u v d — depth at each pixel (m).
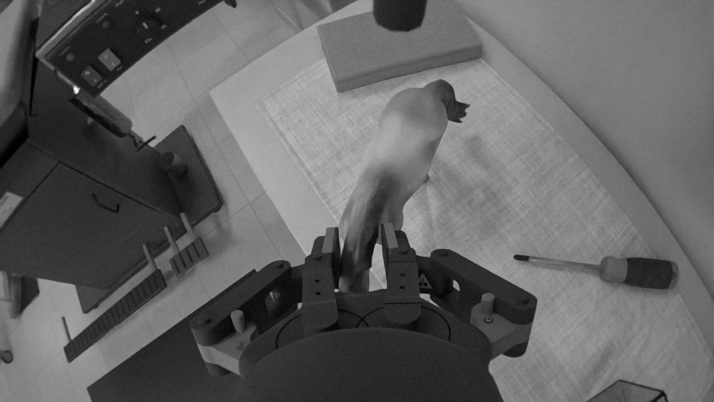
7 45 0.319
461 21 0.378
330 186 0.362
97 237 0.842
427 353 0.065
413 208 0.344
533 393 0.270
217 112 1.313
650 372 0.250
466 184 0.344
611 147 0.349
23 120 0.341
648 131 0.281
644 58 0.236
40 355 1.079
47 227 0.670
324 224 0.351
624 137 0.320
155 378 0.996
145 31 0.401
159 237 1.064
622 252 0.296
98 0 0.332
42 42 0.317
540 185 0.333
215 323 0.113
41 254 0.713
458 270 0.138
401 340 0.067
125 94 1.456
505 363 0.284
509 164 0.344
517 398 0.271
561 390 0.265
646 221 0.302
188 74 1.416
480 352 0.092
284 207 0.363
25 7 0.374
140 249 1.040
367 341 0.066
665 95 0.236
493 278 0.128
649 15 0.203
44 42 0.319
